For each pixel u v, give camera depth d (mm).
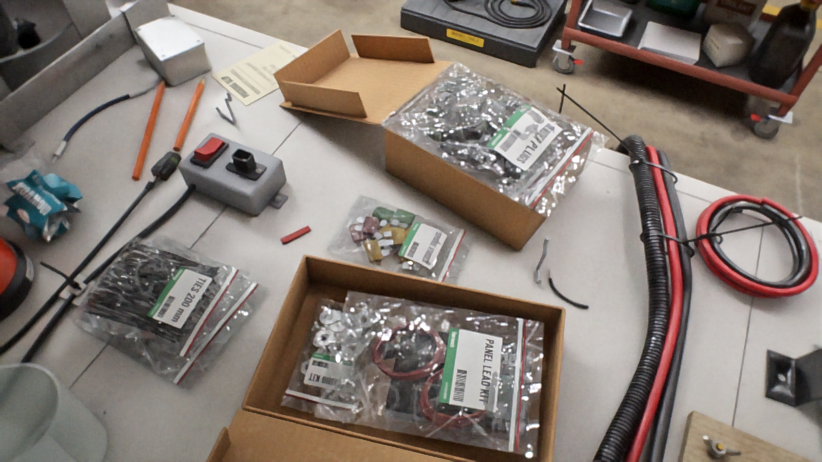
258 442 394
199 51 677
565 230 572
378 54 683
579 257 553
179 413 456
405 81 619
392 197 592
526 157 526
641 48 2110
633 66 2345
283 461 385
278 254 547
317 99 615
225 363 482
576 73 2308
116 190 589
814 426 460
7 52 646
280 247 552
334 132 646
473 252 554
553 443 406
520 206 510
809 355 478
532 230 551
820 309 525
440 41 2411
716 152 2065
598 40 2121
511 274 540
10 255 501
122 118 652
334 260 492
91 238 553
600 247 561
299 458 387
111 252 544
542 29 2308
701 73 2035
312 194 592
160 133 639
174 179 600
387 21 2487
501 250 556
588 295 529
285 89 643
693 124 2149
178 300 477
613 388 476
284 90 658
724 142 2097
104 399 460
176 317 469
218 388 469
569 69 2275
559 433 453
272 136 640
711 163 2032
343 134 644
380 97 606
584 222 579
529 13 2375
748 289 521
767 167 2028
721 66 2081
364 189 597
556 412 419
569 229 573
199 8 2518
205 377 474
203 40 740
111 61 708
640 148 602
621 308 521
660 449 436
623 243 564
